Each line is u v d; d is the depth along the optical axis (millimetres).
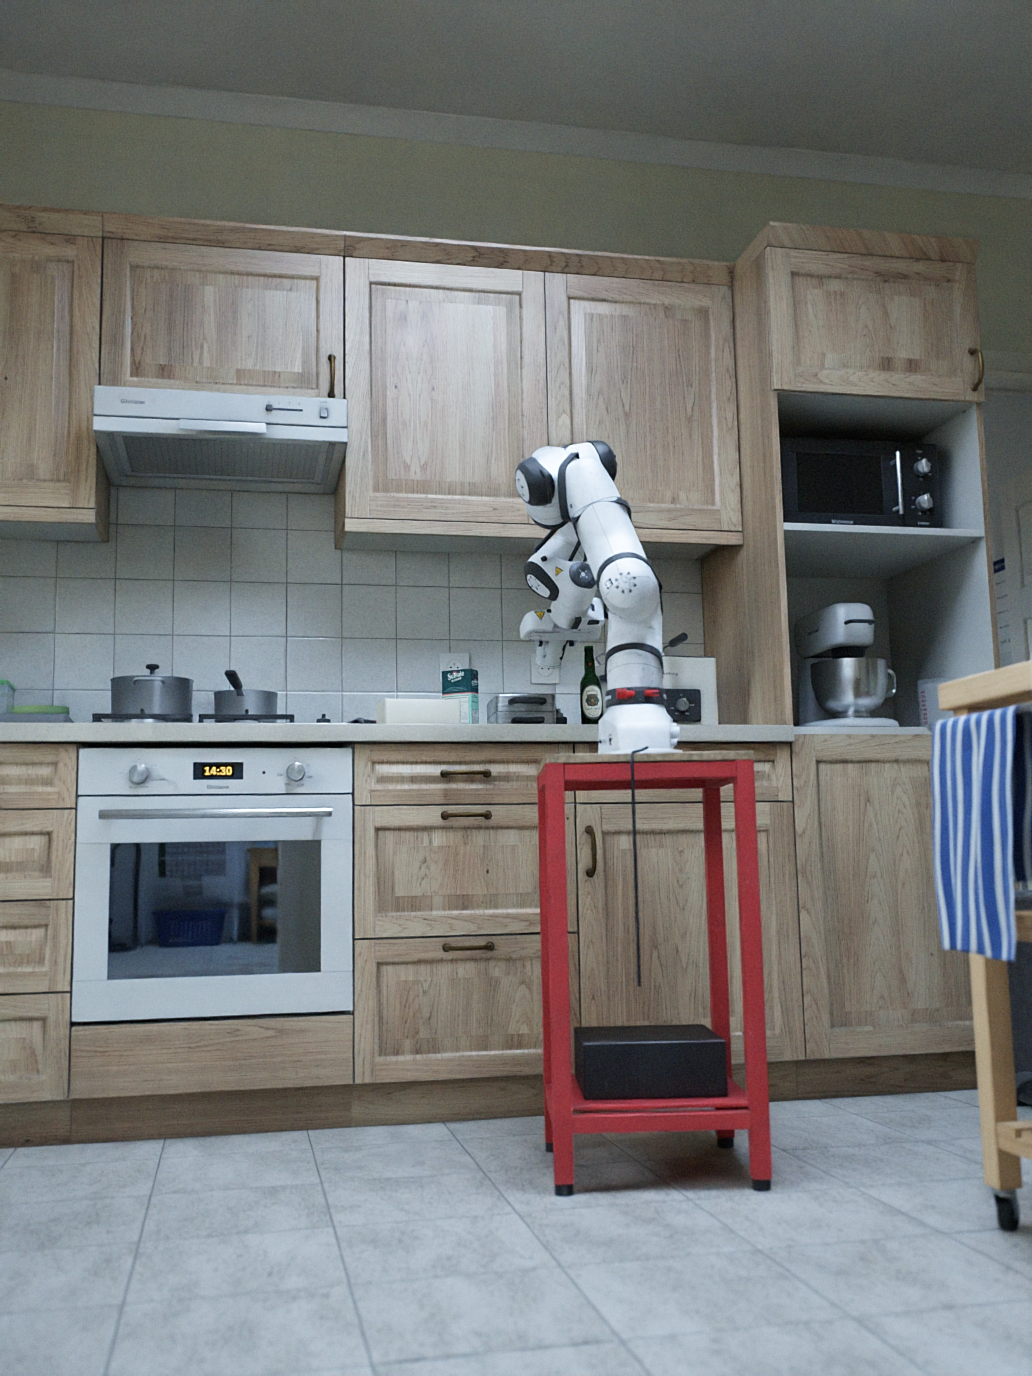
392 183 3823
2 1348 1616
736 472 3549
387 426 3365
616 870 3083
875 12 3404
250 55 3534
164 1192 2378
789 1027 3113
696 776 2397
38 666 3421
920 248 3474
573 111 3828
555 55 3560
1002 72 3677
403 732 2994
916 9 3395
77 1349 1608
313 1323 1683
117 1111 2835
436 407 3399
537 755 3078
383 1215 2193
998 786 1864
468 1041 2956
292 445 3232
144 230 3291
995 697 2000
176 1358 1572
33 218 3233
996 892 1858
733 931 3118
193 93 3686
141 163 3675
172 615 3511
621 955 3055
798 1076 3163
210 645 3521
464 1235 2067
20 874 2812
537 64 3599
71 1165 2609
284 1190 2375
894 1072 3215
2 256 3224
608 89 3722
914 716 3777
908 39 3520
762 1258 1919
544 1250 1979
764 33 3482
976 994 2077
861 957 3176
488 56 3559
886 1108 3033
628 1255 1946
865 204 4145
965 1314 1670
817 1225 2084
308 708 3552
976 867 1904
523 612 3715
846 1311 1689
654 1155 2598
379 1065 2905
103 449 3219
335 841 2951
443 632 3659
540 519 2922
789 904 3156
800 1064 3168
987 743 1891
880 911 3203
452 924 2982
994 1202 2201
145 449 3241
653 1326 1648
